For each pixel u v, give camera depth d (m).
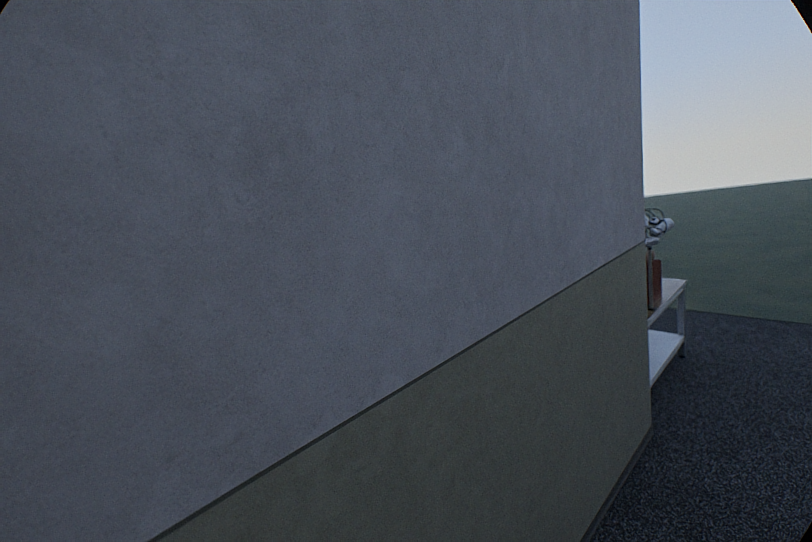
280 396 0.726
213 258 0.632
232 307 0.657
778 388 2.601
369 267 0.847
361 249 0.830
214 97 0.619
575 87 1.446
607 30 1.605
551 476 1.501
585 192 1.557
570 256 1.499
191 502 0.634
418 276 0.949
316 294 0.764
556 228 1.409
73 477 0.533
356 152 0.807
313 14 0.724
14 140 0.475
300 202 0.729
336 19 0.757
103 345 0.544
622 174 1.816
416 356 0.961
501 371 1.220
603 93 1.618
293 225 0.723
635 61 1.838
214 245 0.632
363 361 0.852
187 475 0.627
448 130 0.991
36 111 0.487
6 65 0.465
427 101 0.935
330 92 0.757
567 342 1.526
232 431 0.670
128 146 0.549
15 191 0.479
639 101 1.908
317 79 0.737
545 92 1.303
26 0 0.470
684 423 2.429
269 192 0.688
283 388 0.729
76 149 0.514
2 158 0.469
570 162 1.454
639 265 2.056
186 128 0.596
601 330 1.754
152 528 0.600
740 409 2.467
